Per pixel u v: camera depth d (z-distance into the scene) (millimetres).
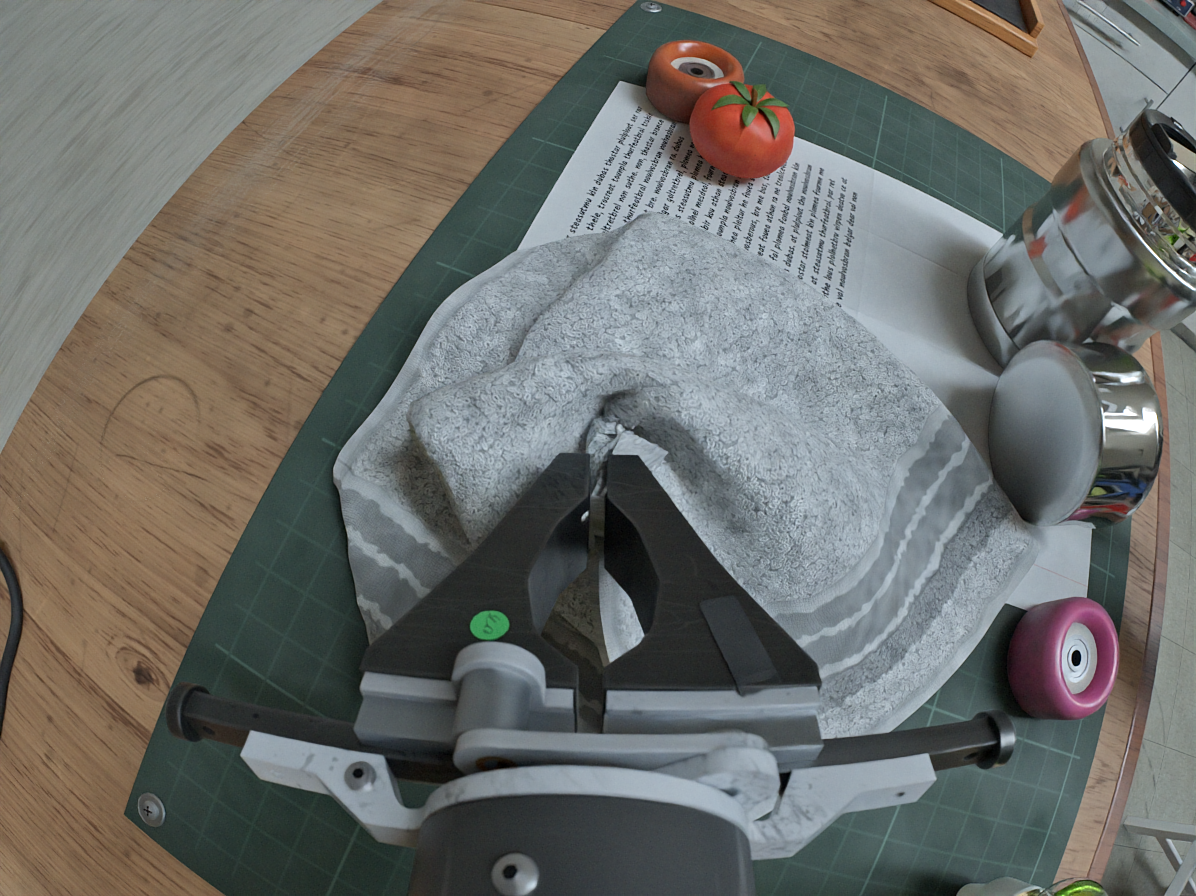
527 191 287
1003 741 94
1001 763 95
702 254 233
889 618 207
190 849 173
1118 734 212
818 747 94
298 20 302
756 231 288
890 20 401
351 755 95
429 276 266
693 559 132
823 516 186
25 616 198
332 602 215
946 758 97
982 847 192
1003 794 200
